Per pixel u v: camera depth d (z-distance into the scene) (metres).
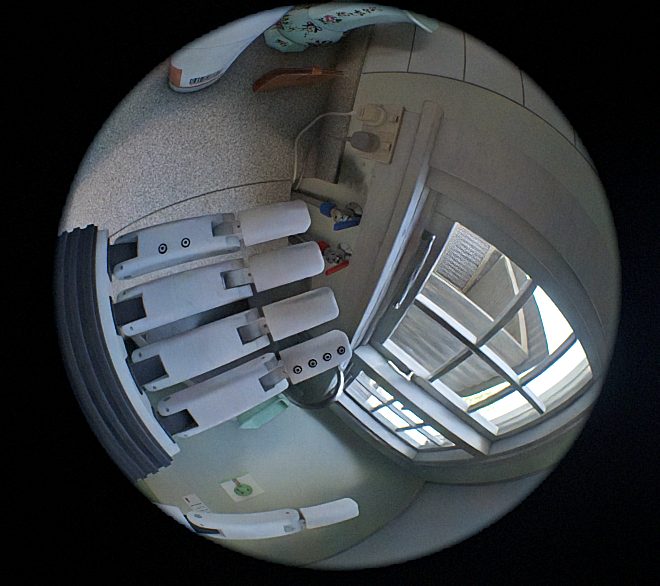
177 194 0.186
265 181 0.303
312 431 1.023
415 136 0.176
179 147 0.137
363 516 0.457
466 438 0.343
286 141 0.269
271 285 0.064
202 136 0.154
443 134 0.159
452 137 0.153
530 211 0.119
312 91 0.208
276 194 0.340
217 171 0.219
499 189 0.143
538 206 0.105
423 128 0.160
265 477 0.654
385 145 0.223
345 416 0.959
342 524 0.386
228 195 0.264
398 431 0.757
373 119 0.192
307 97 0.215
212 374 0.624
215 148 0.187
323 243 0.413
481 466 0.263
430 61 0.078
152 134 0.079
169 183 0.163
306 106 0.231
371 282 0.356
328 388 0.850
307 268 0.069
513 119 0.068
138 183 0.113
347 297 0.468
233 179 0.251
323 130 0.293
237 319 0.055
